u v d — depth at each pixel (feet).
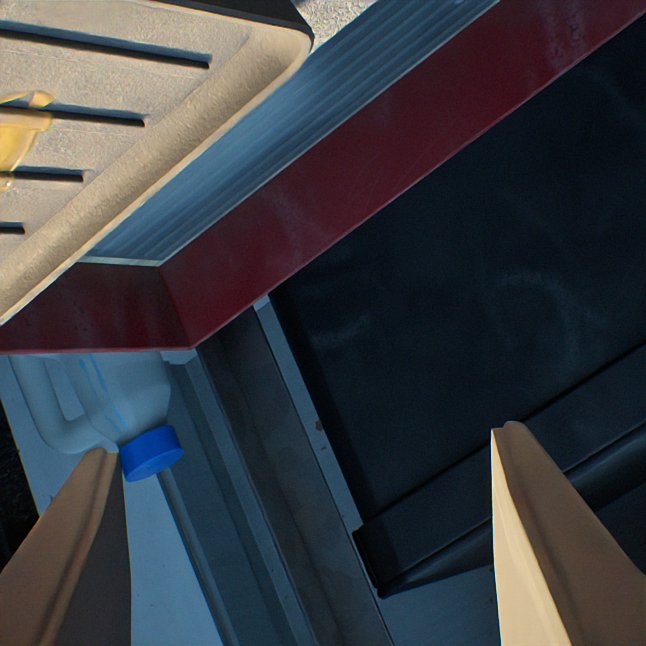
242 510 4.451
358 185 2.942
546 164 3.083
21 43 0.990
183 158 1.208
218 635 4.107
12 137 1.100
